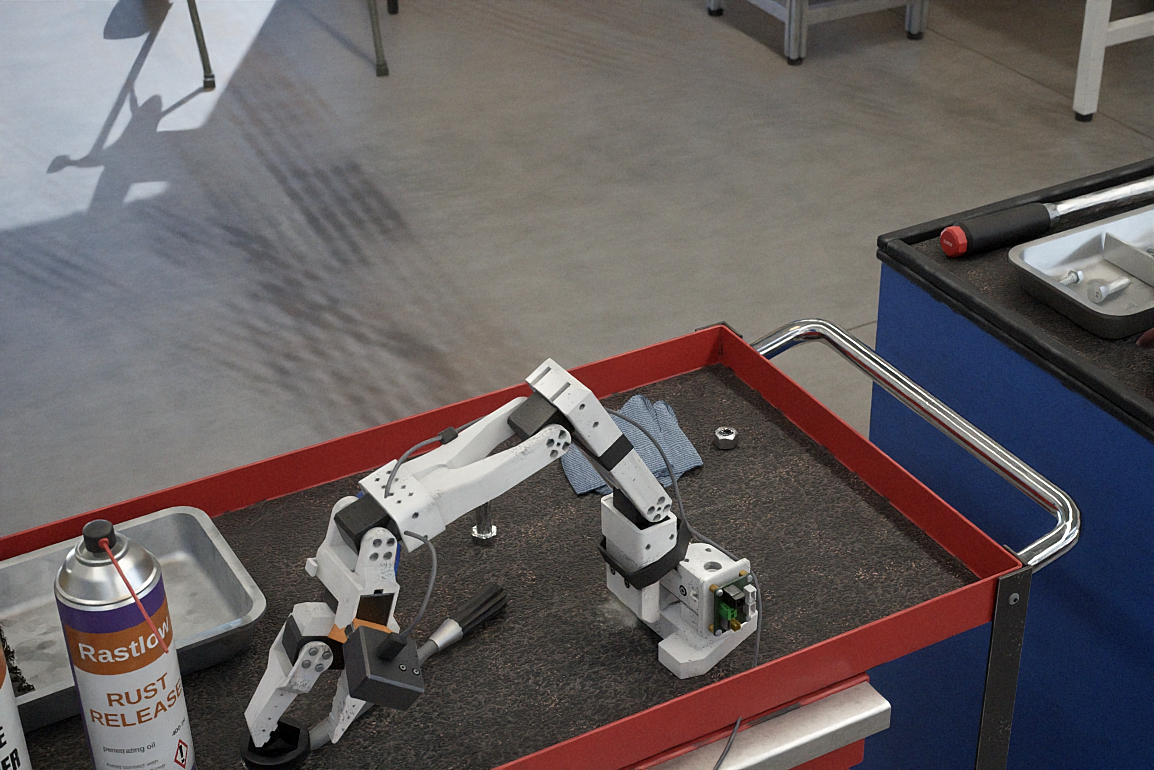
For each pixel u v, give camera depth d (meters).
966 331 1.667
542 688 1.302
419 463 1.185
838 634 1.346
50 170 4.154
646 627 1.358
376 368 3.369
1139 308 1.566
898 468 1.464
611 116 4.342
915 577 1.402
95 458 3.134
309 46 4.782
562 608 1.379
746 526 1.463
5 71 4.681
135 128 4.348
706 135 4.234
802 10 4.513
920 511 1.452
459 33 4.838
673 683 1.304
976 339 1.657
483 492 1.172
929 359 1.732
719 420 1.598
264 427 3.206
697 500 1.496
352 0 5.077
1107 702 1.629
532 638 1.350
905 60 4.600
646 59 4.648
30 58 4.755
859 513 1.475
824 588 1.393
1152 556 1.520
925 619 1.322
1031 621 1.699
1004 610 1.356
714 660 1.315
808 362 3.351
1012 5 4.919
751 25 4.837
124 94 4.530
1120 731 1.623
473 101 4.440
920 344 1.739
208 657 1.319
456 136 4.263
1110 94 4.383
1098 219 1.789
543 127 4.296
